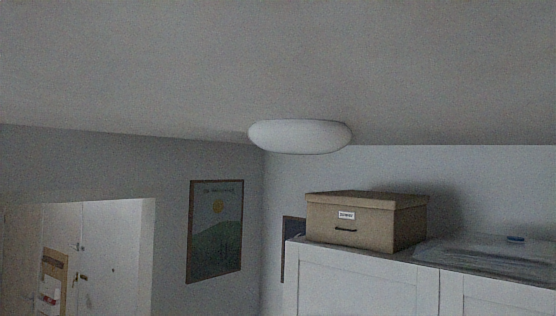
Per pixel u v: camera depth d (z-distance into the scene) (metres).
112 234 2.726
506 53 0.375
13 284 3.764
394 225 1.487
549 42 0.339
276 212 2.504
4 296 3.890
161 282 1.985
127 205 2.629
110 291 2.706
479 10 0.275
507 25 0.302
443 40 0.342
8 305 3.815
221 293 2.302
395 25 0.310
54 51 0.421
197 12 0.296
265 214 2.559
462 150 1.848
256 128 0.998
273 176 2.534
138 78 0.549
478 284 1.227
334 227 1.625
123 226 2.647
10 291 3.801
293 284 1.653
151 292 1.932
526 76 0.463
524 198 1.687
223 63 0.449
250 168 2.488
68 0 0.282
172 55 0.421
